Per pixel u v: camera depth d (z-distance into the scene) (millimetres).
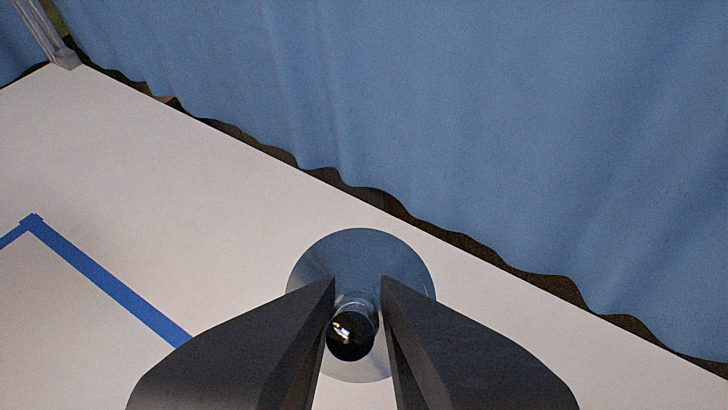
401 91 442
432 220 543
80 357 464
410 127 458
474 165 450
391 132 498
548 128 362
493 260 1505
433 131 442
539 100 356
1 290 521
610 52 297
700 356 426
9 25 772
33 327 488
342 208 570
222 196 595
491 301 478
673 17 271
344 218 560
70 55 796
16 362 464
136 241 555
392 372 124
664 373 422
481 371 76
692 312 395
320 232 548
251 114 617
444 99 408
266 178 611
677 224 348
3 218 591
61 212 592
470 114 406
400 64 421
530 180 408
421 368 88
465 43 358
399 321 111
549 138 366
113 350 467
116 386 443
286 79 509
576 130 348
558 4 302
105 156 657
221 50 565
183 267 527
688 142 304
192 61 622
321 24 434
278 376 79
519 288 486
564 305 471
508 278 494
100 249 550
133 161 647
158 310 493
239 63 554
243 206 582
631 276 407
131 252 545
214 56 587
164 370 73
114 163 647
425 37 373
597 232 424
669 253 378
